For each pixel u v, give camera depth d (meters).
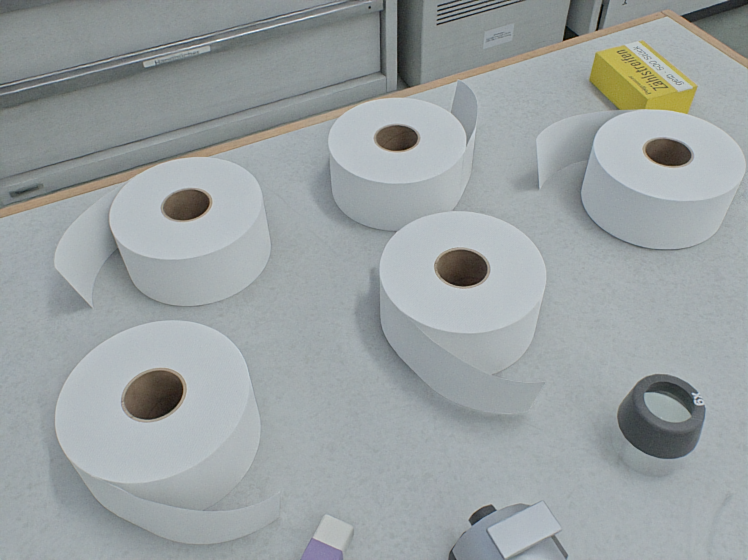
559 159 0.593
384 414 0.451
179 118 1.784
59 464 0.434
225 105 1.816
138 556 0.396
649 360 0.474
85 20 1.533
